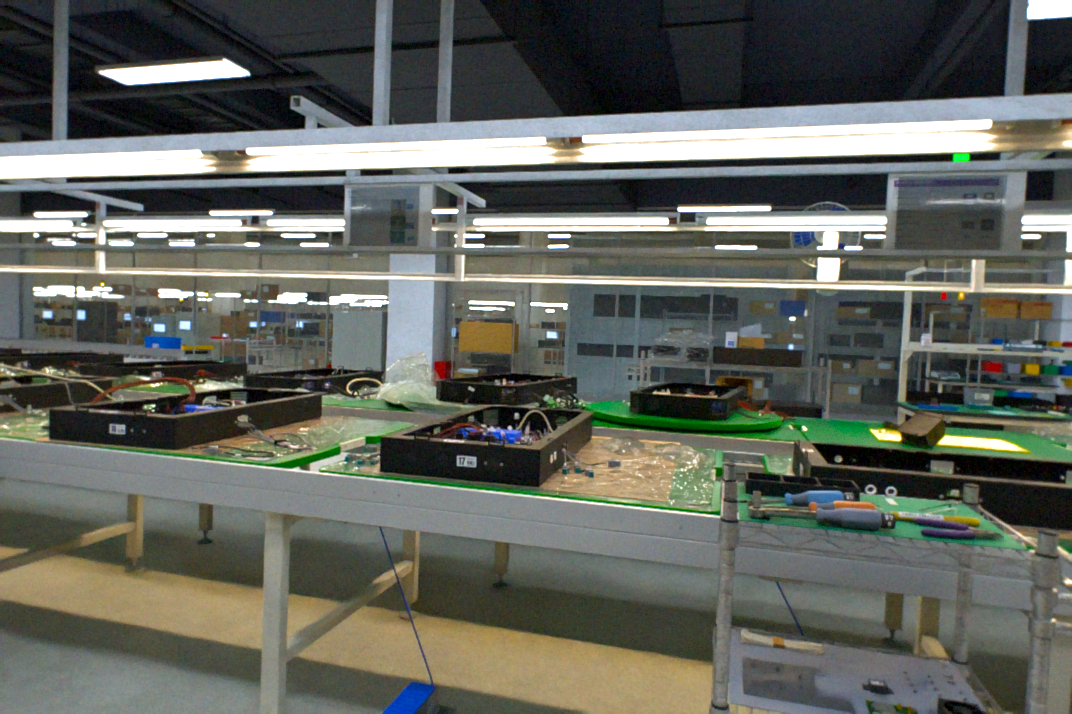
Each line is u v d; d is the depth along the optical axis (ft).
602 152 6.937
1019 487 5.239
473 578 10.934
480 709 7.183
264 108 40.532
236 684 7.477
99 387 10.352
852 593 10.957
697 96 29.456
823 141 6.439
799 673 4.271
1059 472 6.430
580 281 11.853
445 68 11.259
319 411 9.554
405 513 5.984
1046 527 5.198
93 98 22.926
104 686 7.329
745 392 12.610
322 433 8.329
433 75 18.808
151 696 7.174
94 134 33.714
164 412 8.313
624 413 10.539
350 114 28.852
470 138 6.909
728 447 9.519
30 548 11.478
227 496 6.487
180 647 8.261
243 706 7.059
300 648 6.884
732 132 6.496
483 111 21.749
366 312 41.629
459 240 12.303
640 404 10.519
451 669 7.997
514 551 12.349
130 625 8.790
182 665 7.837
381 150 7.686
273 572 6.484
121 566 10.830
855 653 4.590
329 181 8.733
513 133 6.787
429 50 17.115
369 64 18.201
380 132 7.232
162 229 14.231
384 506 6.038
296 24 15.929
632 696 7.564
